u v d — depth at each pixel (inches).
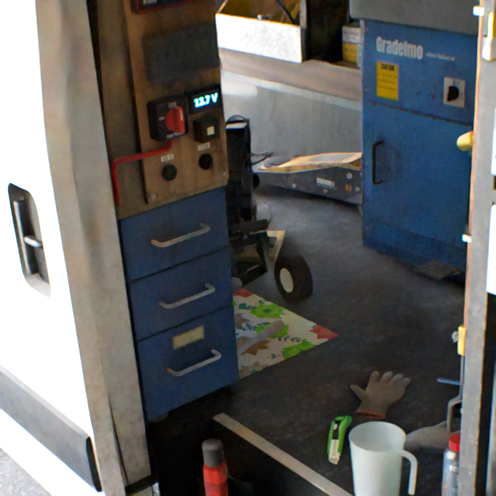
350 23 142.40
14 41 68.67
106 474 83.66
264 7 163.79
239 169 115.51
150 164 82.84
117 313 87.16
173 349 93.12
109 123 80.17
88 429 81.43
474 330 66.28
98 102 78.46
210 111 84.33
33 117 69.44
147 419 94.61
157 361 92.62
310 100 149.55
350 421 93.45
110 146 81.01
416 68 108.96
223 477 87.45
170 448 95.00
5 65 70.77
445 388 97.75
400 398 96.92
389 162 117.33
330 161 140.46
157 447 93.98
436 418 93.38
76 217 72.75
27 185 74.34
